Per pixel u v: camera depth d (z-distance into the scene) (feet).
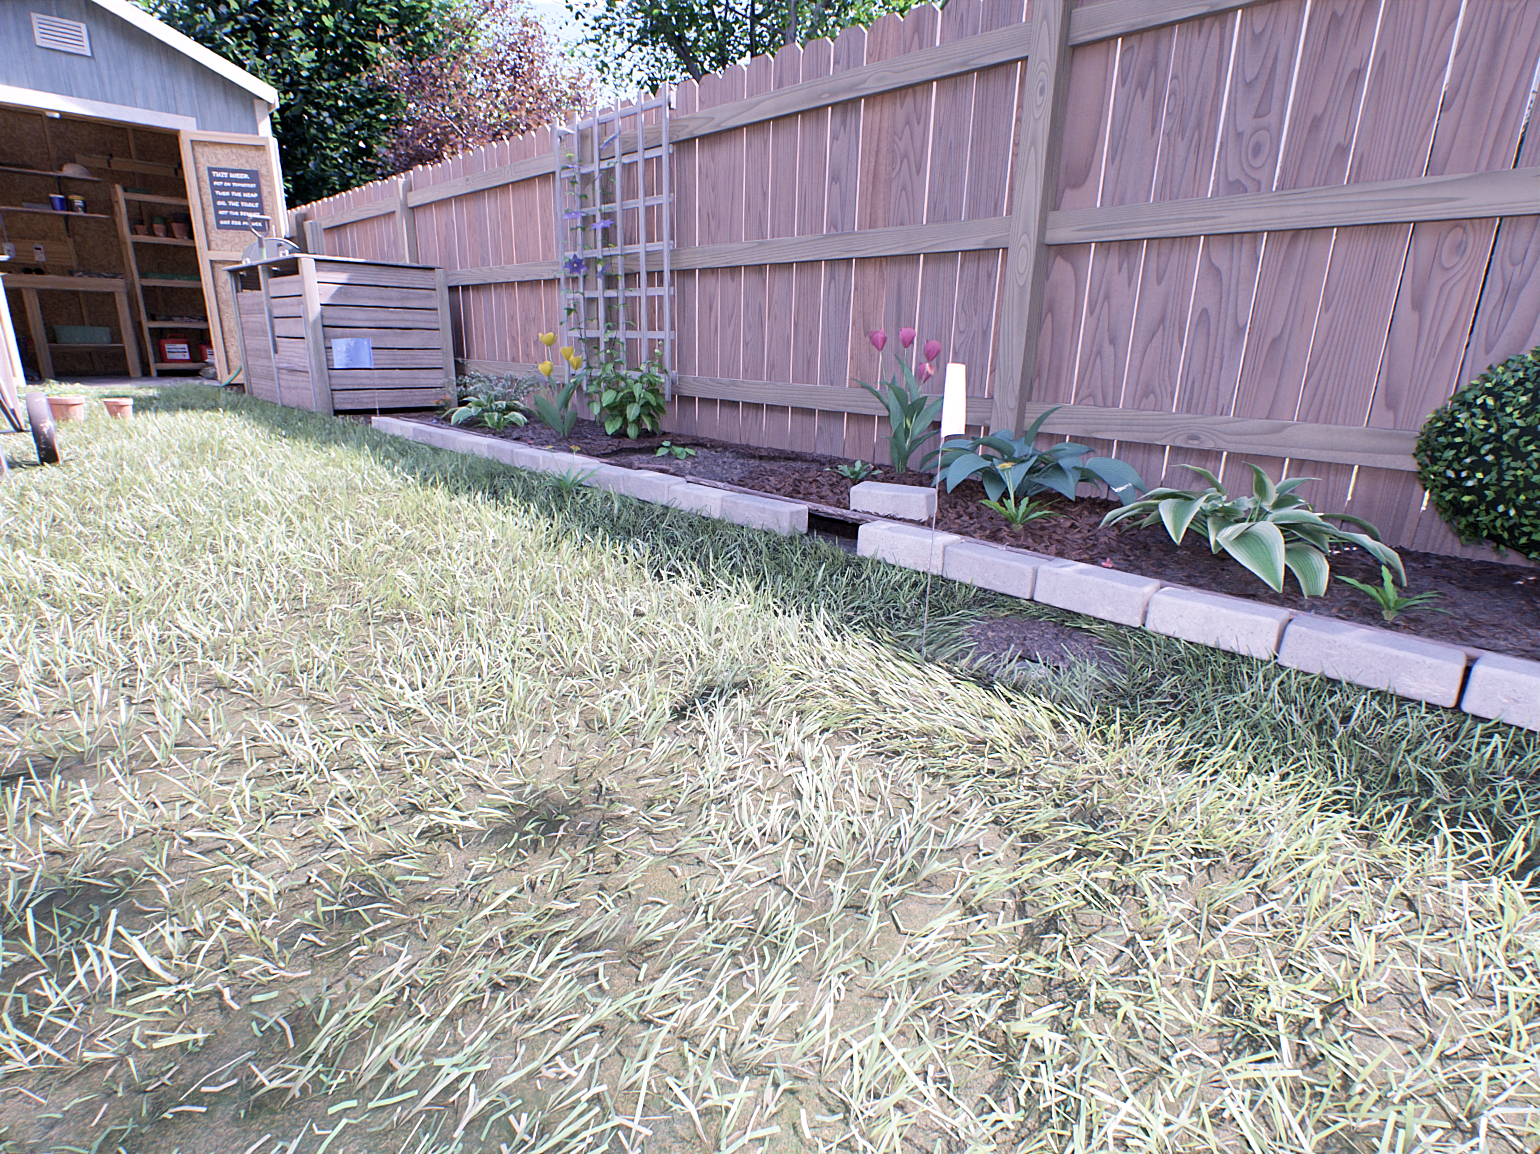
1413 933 2.187
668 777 2.758
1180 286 6.917
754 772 2.930
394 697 3.455
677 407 12.140
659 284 11.903
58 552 5.135
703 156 10.753
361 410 16.112
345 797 2.689
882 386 9.368
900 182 8.688
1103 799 2.671
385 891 2.210
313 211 21.766
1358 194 5.843
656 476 7.704
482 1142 1.559
